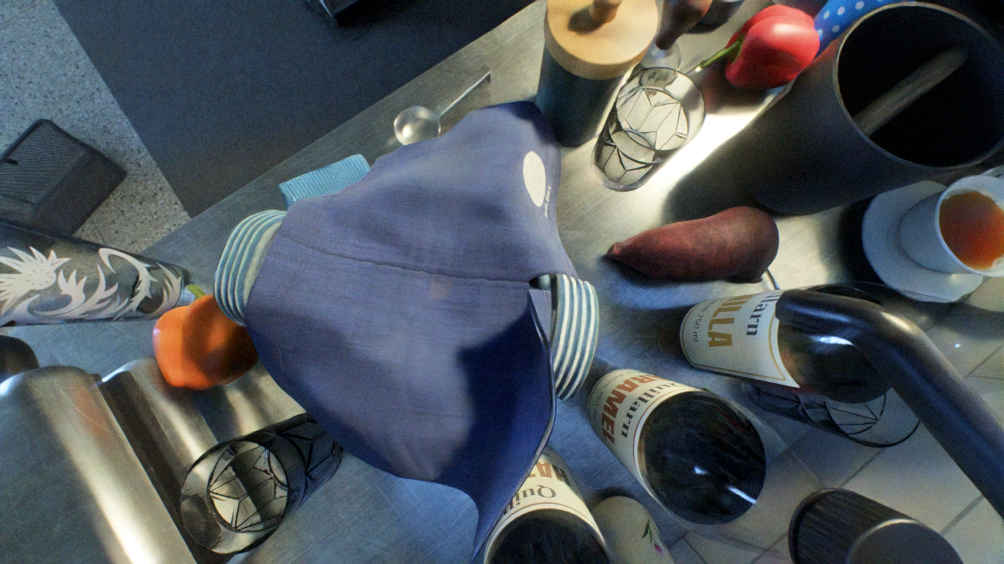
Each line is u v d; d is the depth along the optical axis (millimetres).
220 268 224
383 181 285
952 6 356
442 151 327
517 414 244
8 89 1364
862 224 361
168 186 1319
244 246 224
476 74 377
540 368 224
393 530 332
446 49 1412
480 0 1445
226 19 1418
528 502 195
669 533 335
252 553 294
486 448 255
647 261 325
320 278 249
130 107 1361
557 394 239
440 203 273
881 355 54
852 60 324
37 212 1152
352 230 269
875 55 316
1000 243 325
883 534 95
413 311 271
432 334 269
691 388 203
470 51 402
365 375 247
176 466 288
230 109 1365
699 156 388
